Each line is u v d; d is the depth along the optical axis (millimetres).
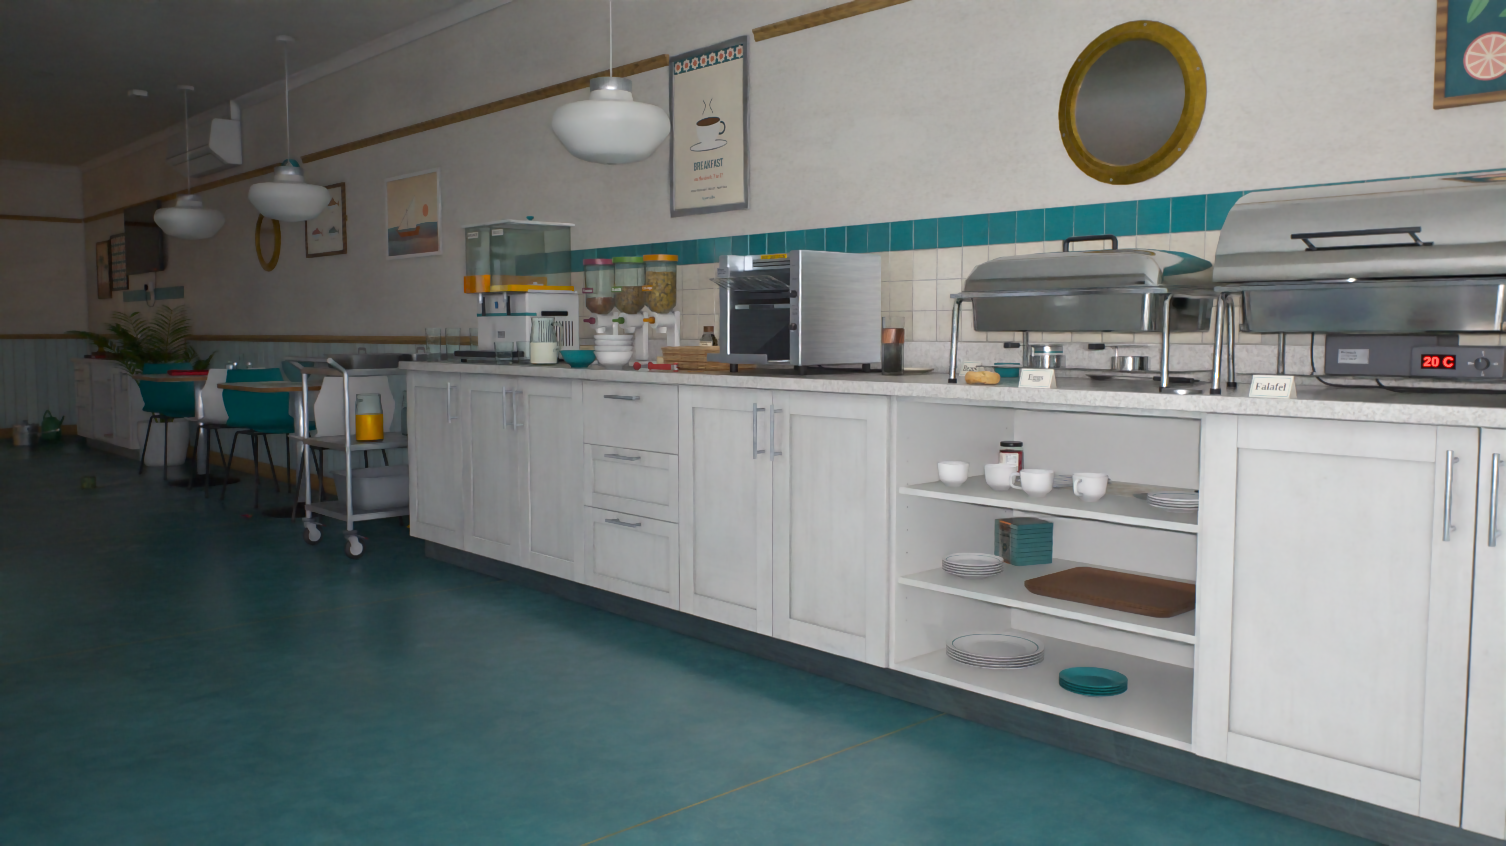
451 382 4923
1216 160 3049
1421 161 2690
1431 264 2179
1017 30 3476
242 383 6547
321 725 3043
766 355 3533
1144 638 3251
